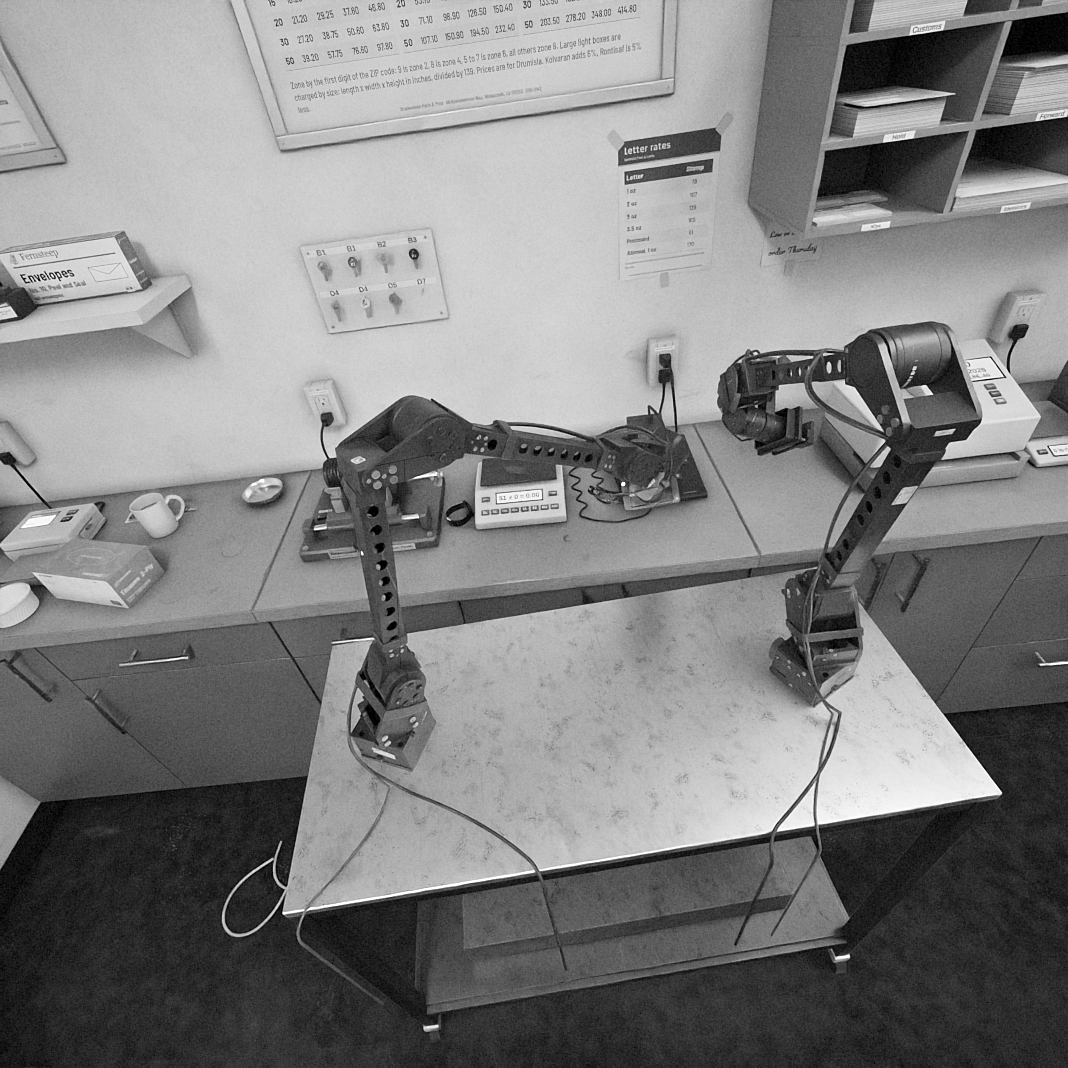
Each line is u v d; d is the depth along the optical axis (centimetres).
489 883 79.0
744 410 105.2
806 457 144.7
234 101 111.3
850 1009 132.9
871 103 92.4
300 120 113.3
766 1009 134.6
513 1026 137.5
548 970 127.2
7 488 167.4
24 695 147.4
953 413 58.3
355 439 67.2
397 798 87.6
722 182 123.9
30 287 121.7
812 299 141.4
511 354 147.3
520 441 76.3
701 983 139.6
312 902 77.8
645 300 139.8
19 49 105.0
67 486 167.8
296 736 165.8
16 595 136.3
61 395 149.3
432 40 106.3
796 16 97.7
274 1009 145.3
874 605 138.5
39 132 112.2
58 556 134.2
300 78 109.1
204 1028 144.0
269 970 151.8
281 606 125.9
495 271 133.9
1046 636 149.7
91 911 167.9
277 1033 141.6
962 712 183.1
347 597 125.7
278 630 135.1
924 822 160.5
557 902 128.1
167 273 131.1
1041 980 132.9
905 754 83.8
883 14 84.9
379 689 83.7
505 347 146.0
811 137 97.3
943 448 60.6
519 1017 138.6
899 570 130.8
